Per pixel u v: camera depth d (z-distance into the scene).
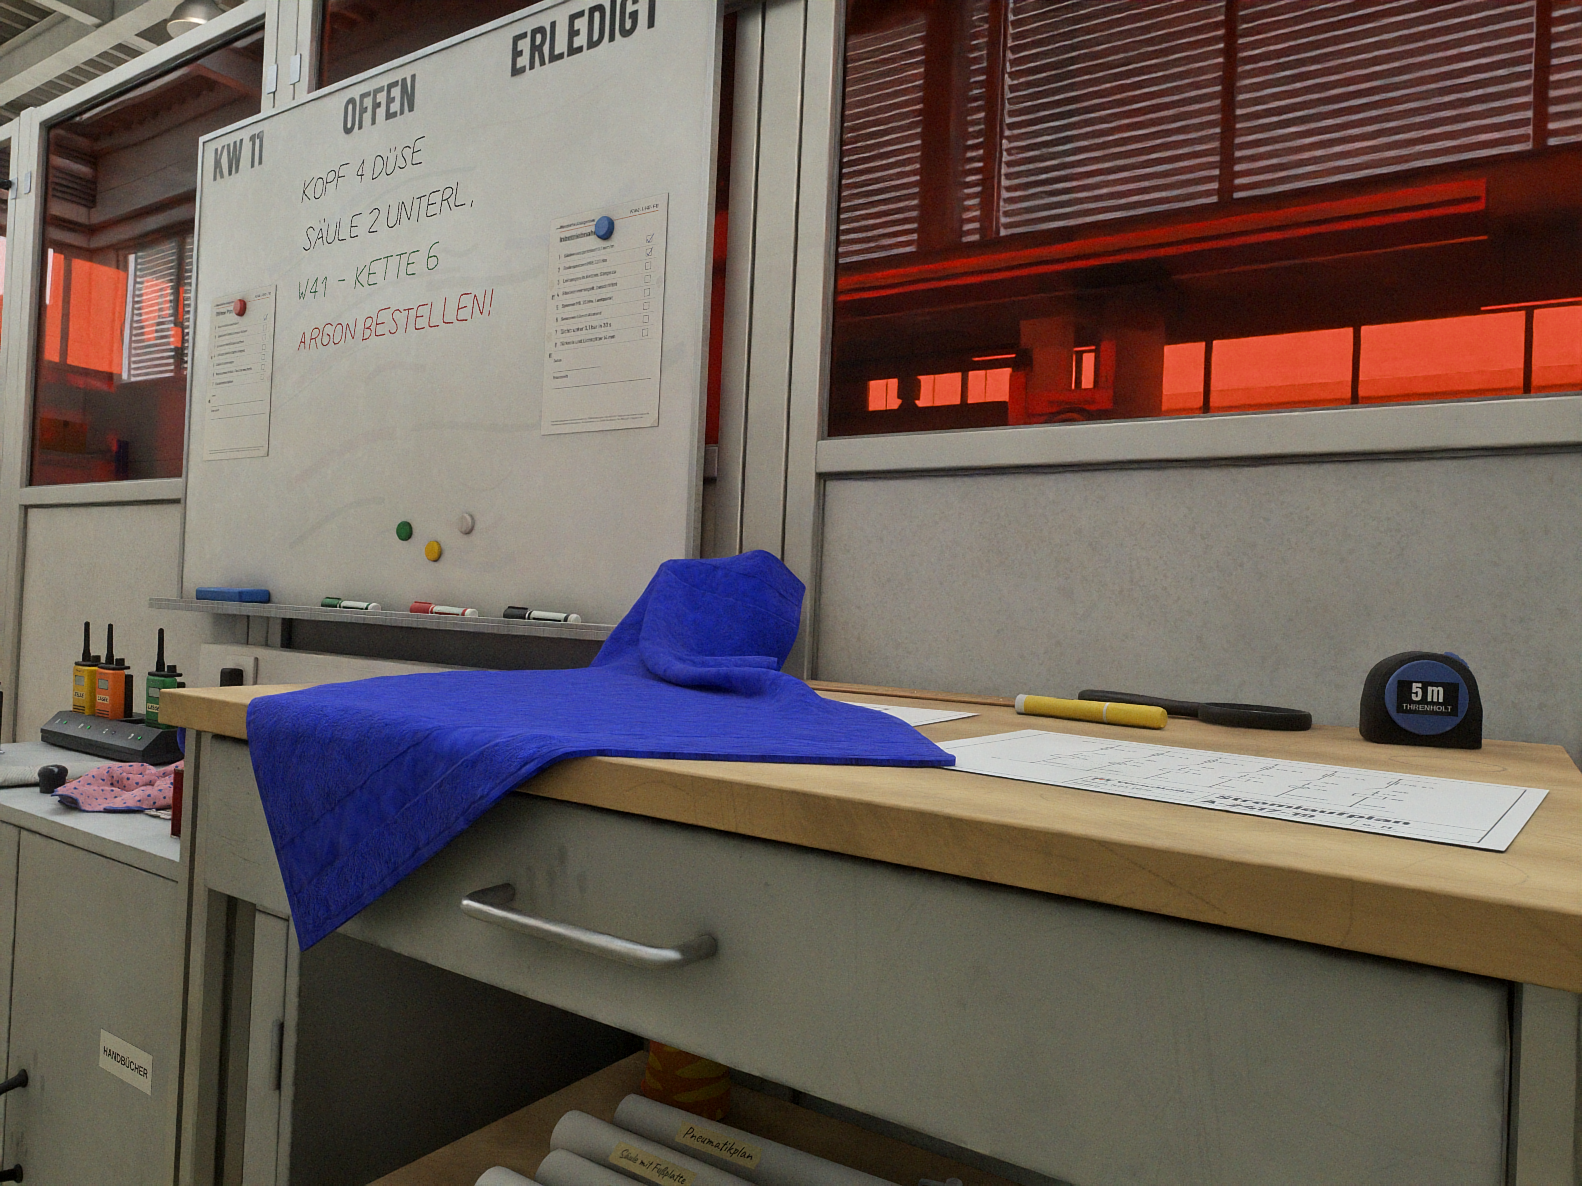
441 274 1.586
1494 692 0.898
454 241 1.572
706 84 1.311
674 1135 0.963
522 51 1.504
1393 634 0.941
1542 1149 0.332
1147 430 1.048
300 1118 0.942
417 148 1.628
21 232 2.514
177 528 2.105
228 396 1.899
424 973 1.048
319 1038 0.955
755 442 1.310
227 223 1.924
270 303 1.834
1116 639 1.075
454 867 0.612
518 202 1.498
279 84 1.925
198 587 1.840
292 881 0.645
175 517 2.111
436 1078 1.064
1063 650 1.105
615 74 1.402
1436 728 0.747
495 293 1.518
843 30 1.278
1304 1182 0.365
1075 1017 0.411
